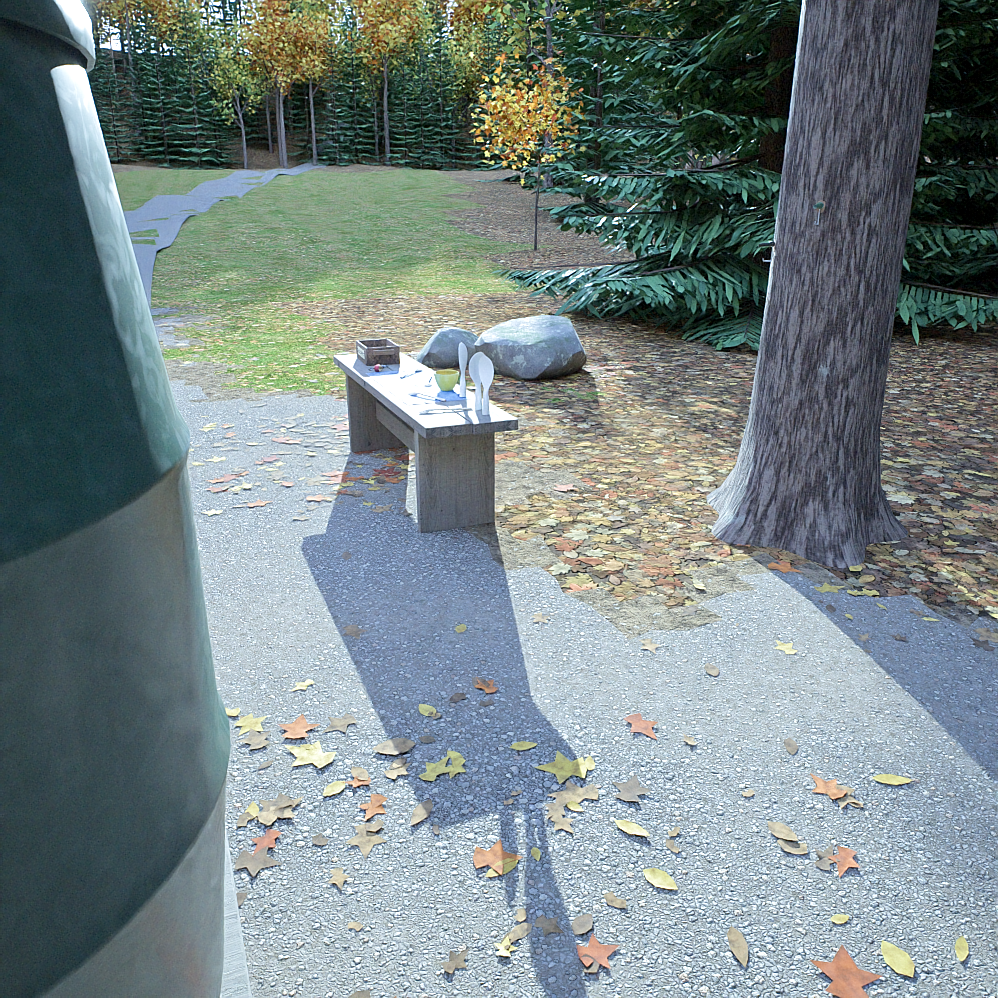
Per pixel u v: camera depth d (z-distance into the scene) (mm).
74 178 463
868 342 2631
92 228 480
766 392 2837
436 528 2972
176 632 566
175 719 568
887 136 2401
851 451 2735
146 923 548
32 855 453
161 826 556
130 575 501
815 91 2445
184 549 586
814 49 2426
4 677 419
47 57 446
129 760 514
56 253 441
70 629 454
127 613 501
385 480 3507
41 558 425
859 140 2409
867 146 2411
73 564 451
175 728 568
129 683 508
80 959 489
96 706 481
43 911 466
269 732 1823
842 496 2749
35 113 430
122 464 489
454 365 5968
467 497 2982
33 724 440
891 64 2331
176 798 573
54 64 454
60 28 448
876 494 2878
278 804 1606
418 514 2949
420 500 2908
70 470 445
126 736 509
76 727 467
